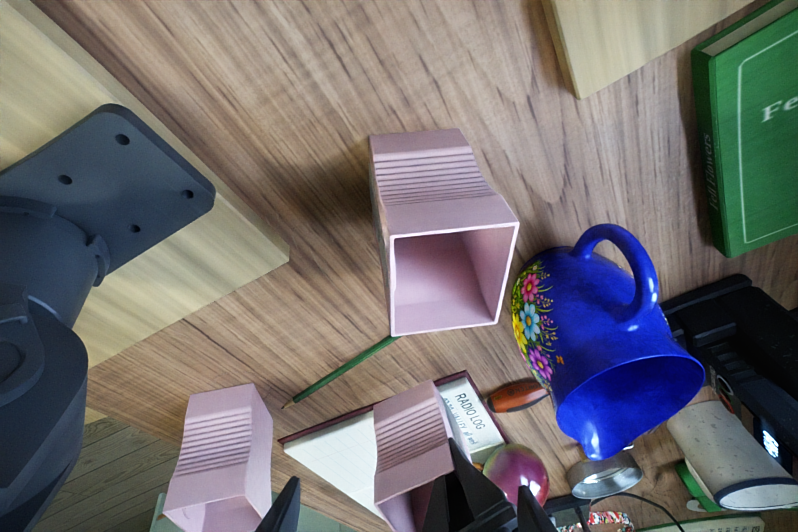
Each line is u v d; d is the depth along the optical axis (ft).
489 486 0.912
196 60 0.796
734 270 1.401
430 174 0.850
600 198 1.135
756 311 1.323
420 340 1.413
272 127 0.892
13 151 0.801
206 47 0.785
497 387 1.661
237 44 0.788
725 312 1.357
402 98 0.891
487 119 0.948
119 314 1.078
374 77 0.857
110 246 0.911
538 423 1.894
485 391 1.668
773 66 0.907
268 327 1.270
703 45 0.910
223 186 0.939
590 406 1.165
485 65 0.873
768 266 1.409
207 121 0.867
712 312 1.368
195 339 1.258
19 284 0.680
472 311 0.884
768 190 1.118
